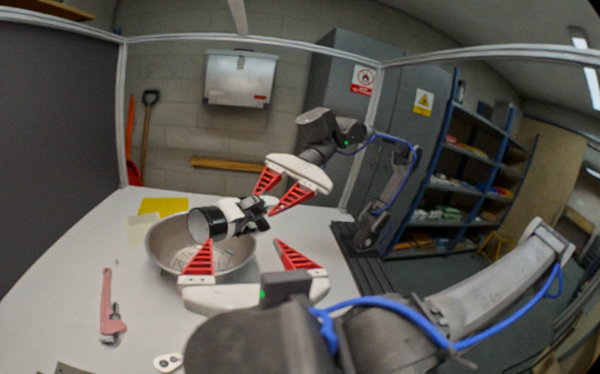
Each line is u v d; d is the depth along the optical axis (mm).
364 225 679
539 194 1075
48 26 292
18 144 359
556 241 75
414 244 1747
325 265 673
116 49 672
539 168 1081
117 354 289
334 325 105
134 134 1521
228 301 175
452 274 1479
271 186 431
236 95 1175
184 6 1067
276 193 1792
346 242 736
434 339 73
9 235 339
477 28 696
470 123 1413
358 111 1062
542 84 646
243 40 698
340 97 1028
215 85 1142
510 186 1550
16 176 368
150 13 1068
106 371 240
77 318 335
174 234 640
